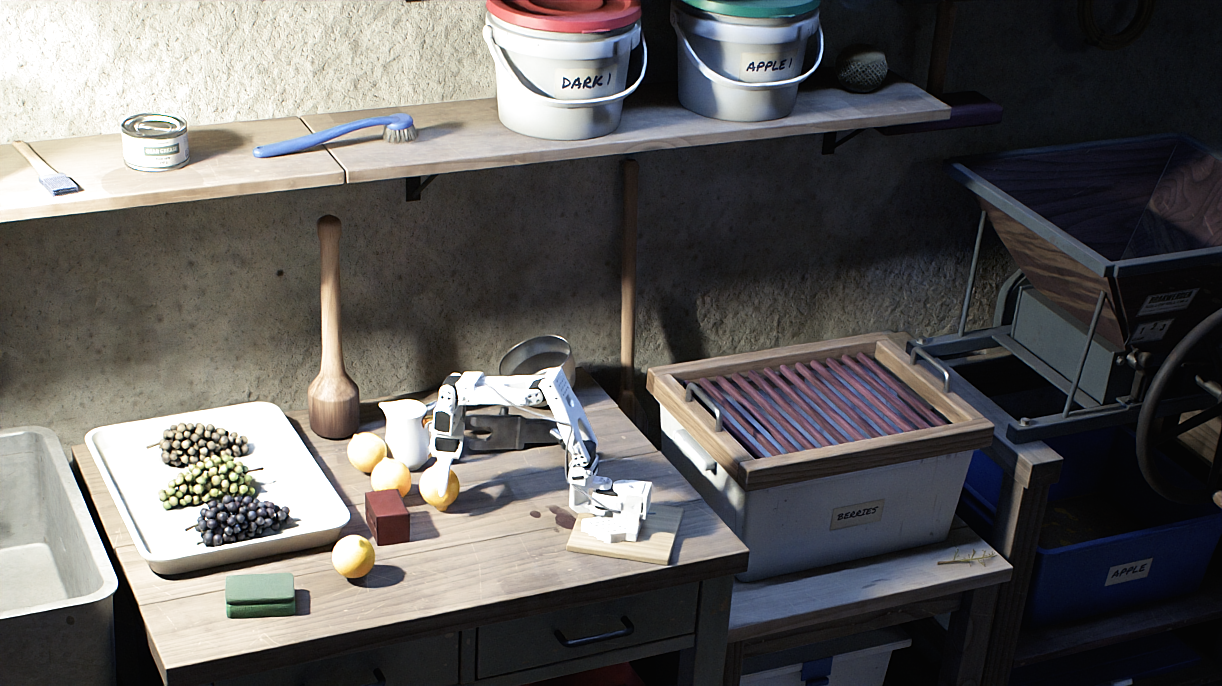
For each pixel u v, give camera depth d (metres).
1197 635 3.929
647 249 3.293
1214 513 3.645
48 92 2.707
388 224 3.053
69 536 2.810
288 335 3.082
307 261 3.026
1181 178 3.545
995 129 3.478
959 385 3.429
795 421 3.442
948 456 3.177
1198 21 3.546
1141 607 3.651
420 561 2.793
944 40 3.225
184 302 2.973
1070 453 3.841
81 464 2.959
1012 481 3.270
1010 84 3.438
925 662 3.764
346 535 2.838
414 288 3.136
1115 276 3.049
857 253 3.495
